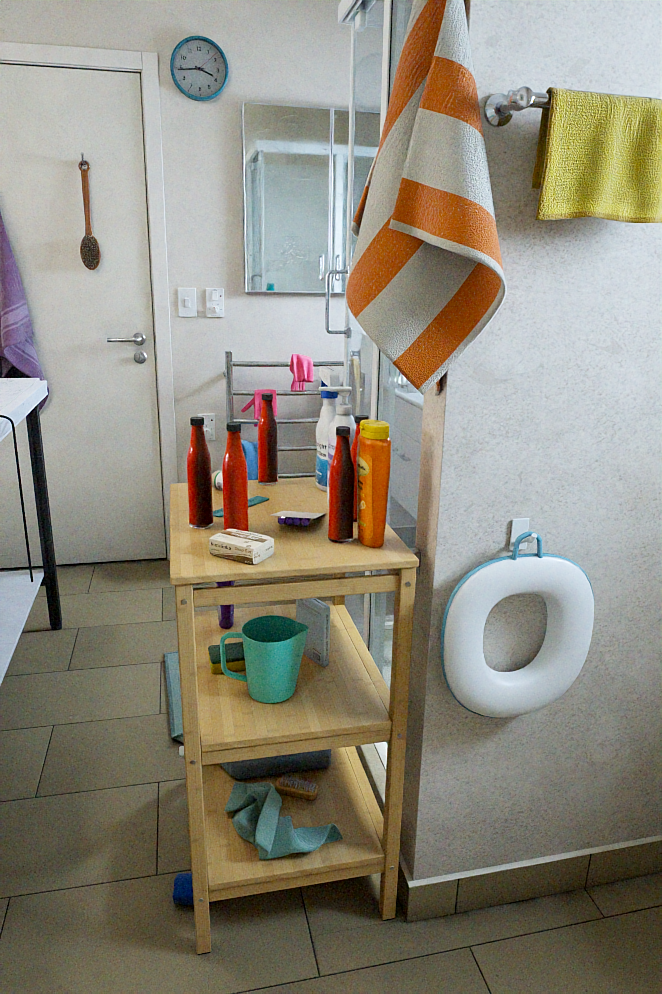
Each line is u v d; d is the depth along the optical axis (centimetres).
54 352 282.7
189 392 299.2
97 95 259.3
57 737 194.3
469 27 93.4
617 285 109.4
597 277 108.3
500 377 109.6
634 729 138.7
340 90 277.1
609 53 98.5
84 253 271.8
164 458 304.1
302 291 293.9
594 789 141.2
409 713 134.5
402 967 130.2
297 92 273.8
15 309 261.7
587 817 143.2
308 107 273.2
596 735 136.9
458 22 90.6
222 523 130.9
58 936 134.8
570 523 120.7
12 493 295.5
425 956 132.5
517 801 137.4
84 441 295.9
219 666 139.1
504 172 100.3
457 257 101.9
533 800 138.3
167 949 132.8
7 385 213.8
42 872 149.5
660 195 96.9
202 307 290.1
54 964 129.1
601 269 108.0
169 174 272.4
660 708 138.6
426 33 95.2
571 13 95.7
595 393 114.2
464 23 91.1
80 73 255.9
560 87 98.4
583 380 113.0
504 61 95.7
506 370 109.5
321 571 112.5
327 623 140.2
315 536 125.2
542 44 96.1
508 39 95.0
